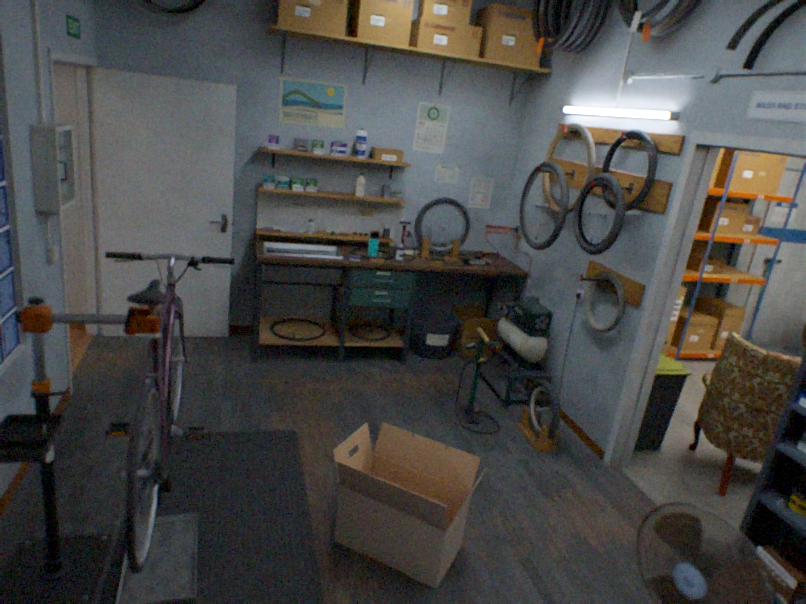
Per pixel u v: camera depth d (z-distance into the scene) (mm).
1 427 2077
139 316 2168
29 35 2893
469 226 4943
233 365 4530
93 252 4530
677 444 4202
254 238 4922
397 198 4948
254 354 4598
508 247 5324
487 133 5118
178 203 4547
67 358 3739
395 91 4806
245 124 4607
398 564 2698
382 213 5101
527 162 5028
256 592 2489
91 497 2929
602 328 3779
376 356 5033
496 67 4823
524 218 4561
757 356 3372
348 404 4165
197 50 4354
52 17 3225
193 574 2534
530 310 4339
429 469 2905
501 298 5427
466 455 2852
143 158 4373
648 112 3477
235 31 4374
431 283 5467
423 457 2927
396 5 4269
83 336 4693
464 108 4994
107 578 2467
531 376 4375
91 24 4038
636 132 3508
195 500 2994
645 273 3522
